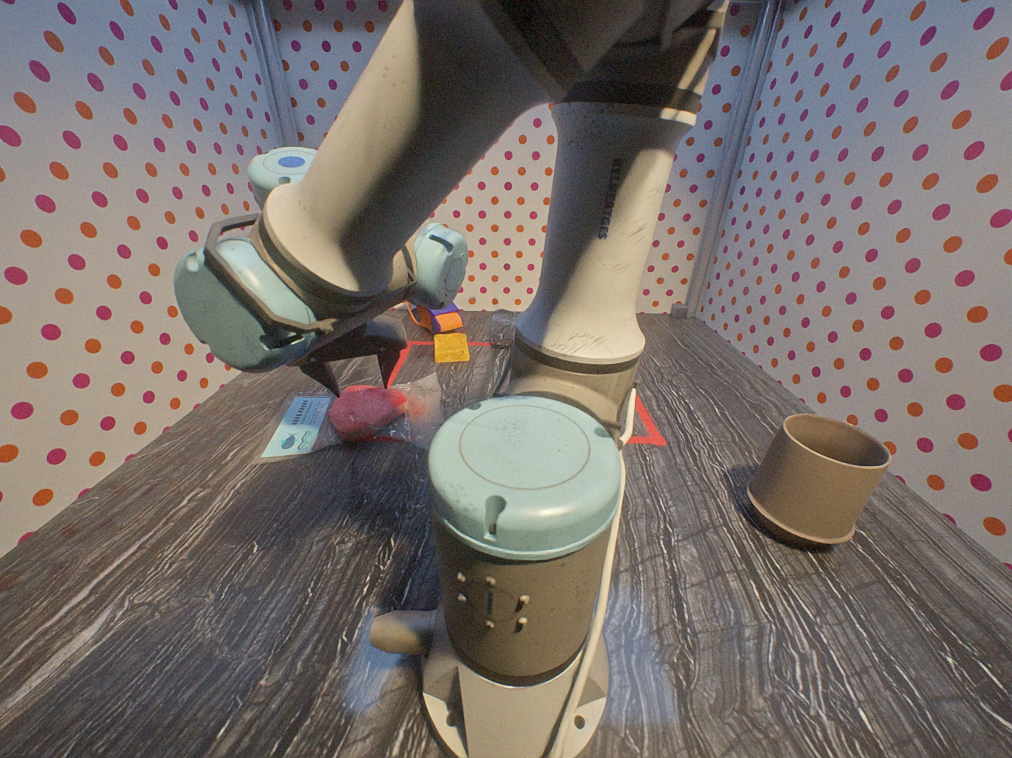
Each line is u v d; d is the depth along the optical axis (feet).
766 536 1.220
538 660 0.599
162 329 1.640
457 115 0.416
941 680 0.880
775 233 2.144
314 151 0.940
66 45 1.270
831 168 1.778
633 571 1.109
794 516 1.130
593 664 0.732
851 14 1.686
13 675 0.868
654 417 1.793
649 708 0.828
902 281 1.451
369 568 1.107
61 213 1.263
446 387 2.013
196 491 1.358
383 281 0.629
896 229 1.476
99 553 1.140
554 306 0.764
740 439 1.655
